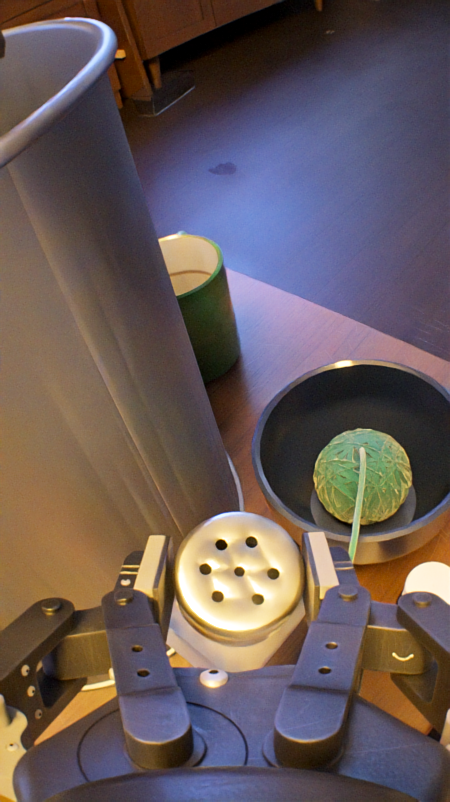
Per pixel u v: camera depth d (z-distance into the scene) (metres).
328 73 2.255
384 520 0.399
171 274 0.520
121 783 0.065
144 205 0.258
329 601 0.150
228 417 0.489
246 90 2.249
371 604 0.156
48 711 0.134
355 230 1.522
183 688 0.119
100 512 0.258
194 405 0.317
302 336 0.532
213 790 0.062
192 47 2.780
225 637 0.172
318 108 2.035
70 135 0.183
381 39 2.490
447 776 0.088
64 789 0.088
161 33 2.241
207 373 0.506
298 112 2.035
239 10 2.464
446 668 0.125
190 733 0.097
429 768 0.090
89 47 0.241
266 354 0.526
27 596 0.262
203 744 0.101
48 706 0.136
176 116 2.188
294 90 2.178
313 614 0.162
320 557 0.176
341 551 0.188
